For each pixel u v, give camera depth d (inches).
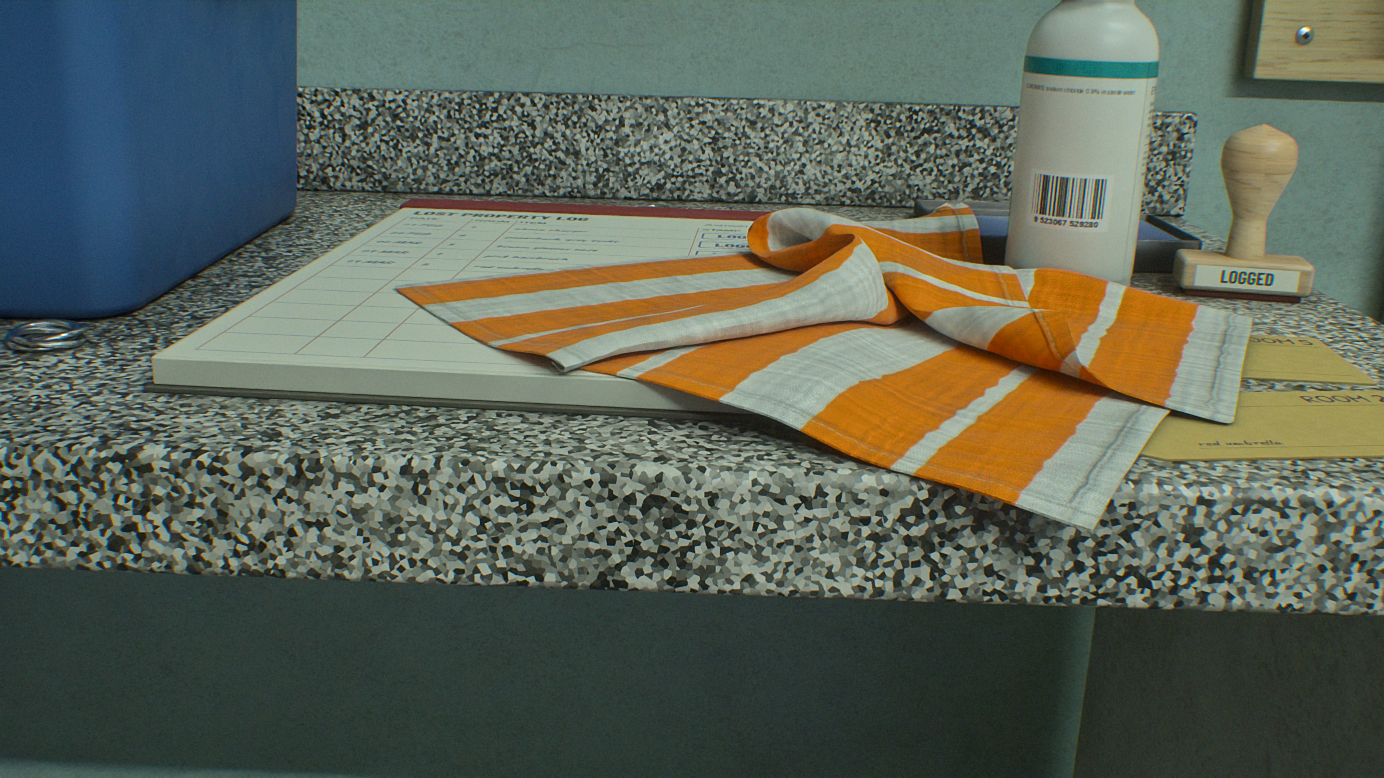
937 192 29.95
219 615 34.40
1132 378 17.04
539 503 13.98
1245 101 29.66
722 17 29.46
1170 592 14.08
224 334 16.79
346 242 22.64
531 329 17.16
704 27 29.54
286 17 25.43
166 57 19.59
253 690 35.05
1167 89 29.64
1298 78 28.72
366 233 23.40
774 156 29.82
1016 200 21.26
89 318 19.06
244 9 22.94
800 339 17.01
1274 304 21.83
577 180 30.11
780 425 15.27
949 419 15.40
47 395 15.64
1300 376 17.63
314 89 29.68
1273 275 21.78
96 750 35.78
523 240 23.13
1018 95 29.78
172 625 34.53
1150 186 29.76
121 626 34.59
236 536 14.20
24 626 34.68
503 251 22.19
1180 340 18.69
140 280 19.24
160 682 35.06
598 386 15.42
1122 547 13.94
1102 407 15.78
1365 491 13.75
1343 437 15.24
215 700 35.18
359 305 18.40
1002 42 29.44
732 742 35.09
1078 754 33.85
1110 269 20.83
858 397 15.19
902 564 14.07
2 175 18.04
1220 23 29.17
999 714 34.60
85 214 18.27
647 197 30.19
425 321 17.66
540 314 17.96
